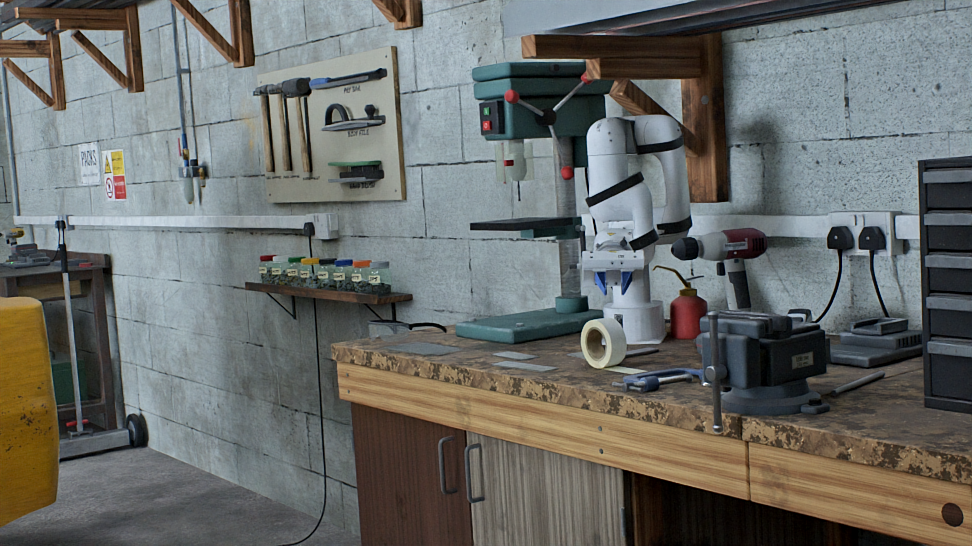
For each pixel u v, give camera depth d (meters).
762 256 2.630
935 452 1.529
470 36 3.405
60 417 5.936
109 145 5.897
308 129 4.193
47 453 3.333
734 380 1.766
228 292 4.945
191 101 5.034
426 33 3.580
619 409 2.009
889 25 2.313
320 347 4.343
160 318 5.597
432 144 3.619
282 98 4.292
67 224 6.445
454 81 3.492
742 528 2.291
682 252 2.260
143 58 5.412
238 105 4.674
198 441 5.386
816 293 2.523
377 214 3.920
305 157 4.181
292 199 4.348
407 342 2.751
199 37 4.900
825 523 2.443
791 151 2.536
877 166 2.369
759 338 1.751
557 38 2.401
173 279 5.414
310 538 4.272
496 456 2.364
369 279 3.795
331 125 3.981
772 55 2.548
